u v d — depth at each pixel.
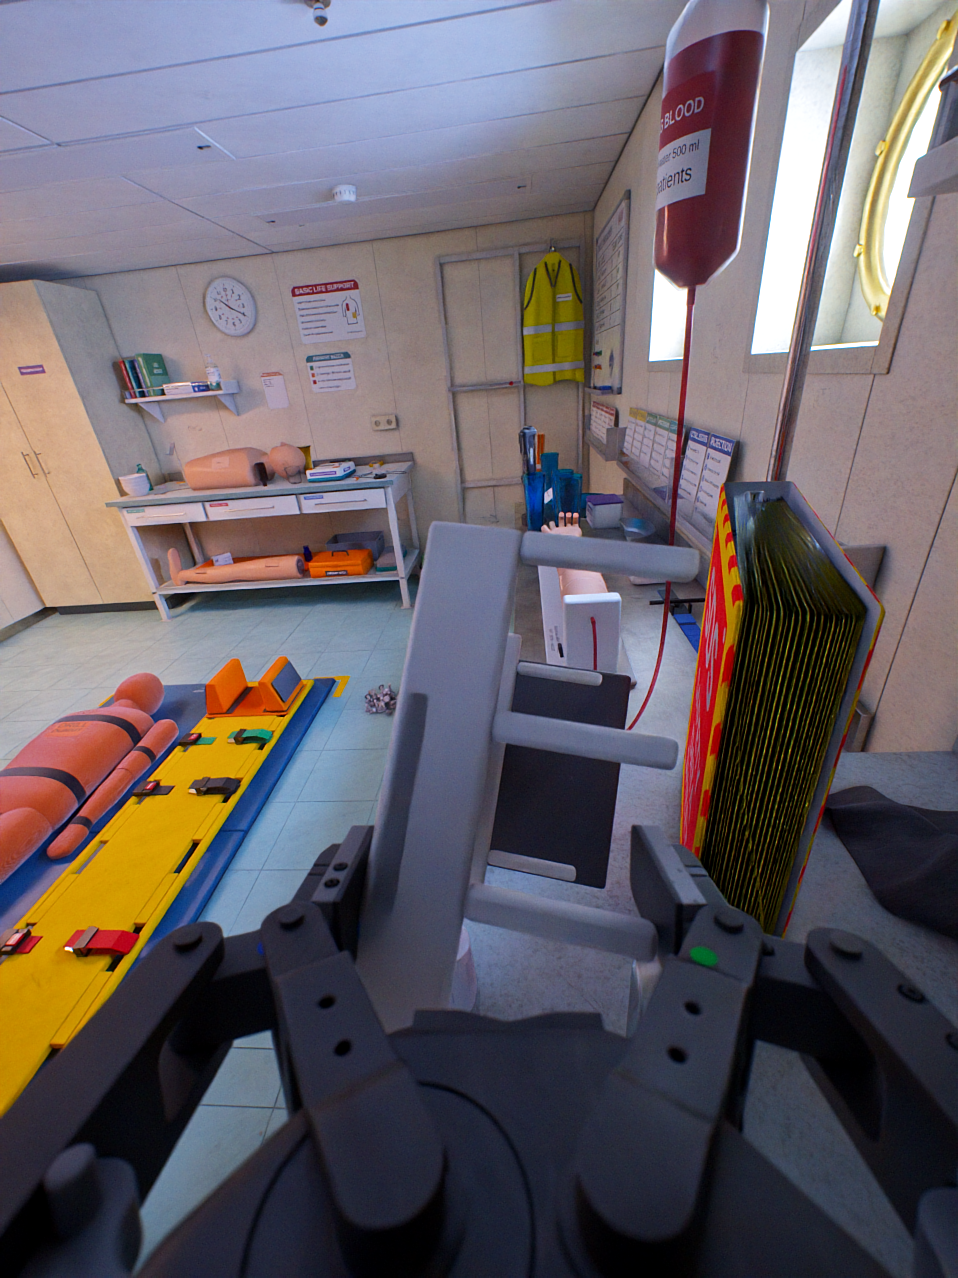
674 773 0.581
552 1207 0.060
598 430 2.827
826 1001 0.093
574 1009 0.378
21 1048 1.178
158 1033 0.085
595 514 1.852
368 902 0.130
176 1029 0.100
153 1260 0.057
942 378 0.584
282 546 3.989
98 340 3.268
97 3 1.099
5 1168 0.065
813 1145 0.305
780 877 0.308
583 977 0.397
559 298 3.012
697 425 1.377
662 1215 0.052
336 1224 0.056
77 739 1.988
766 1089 0.329
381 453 3.611
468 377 3.350
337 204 2.390
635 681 0.953
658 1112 0.062
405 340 3.278
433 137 1.840
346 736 2.232
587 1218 0.054
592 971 0.401
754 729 0.270
